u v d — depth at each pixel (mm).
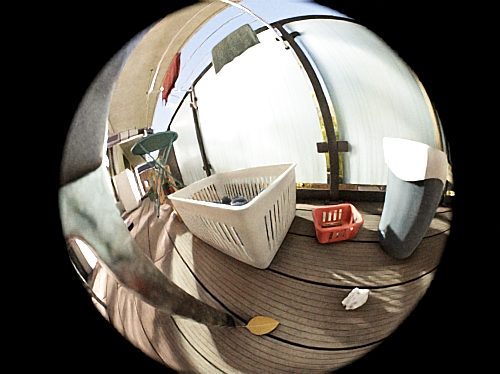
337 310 82
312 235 303
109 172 1150
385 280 64
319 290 143
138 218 825
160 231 498
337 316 69
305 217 396
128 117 1200
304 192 514
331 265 188
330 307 96
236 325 103
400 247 75
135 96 794
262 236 196
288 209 326
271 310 132
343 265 171
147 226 588
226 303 156
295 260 241
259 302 154
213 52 236
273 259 264
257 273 231
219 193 615
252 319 113
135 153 656
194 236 424
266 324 101
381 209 252
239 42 168
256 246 191
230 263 274
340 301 97
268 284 195
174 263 274
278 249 293
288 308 128
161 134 673
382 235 149
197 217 273
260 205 181
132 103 904
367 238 196
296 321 95
